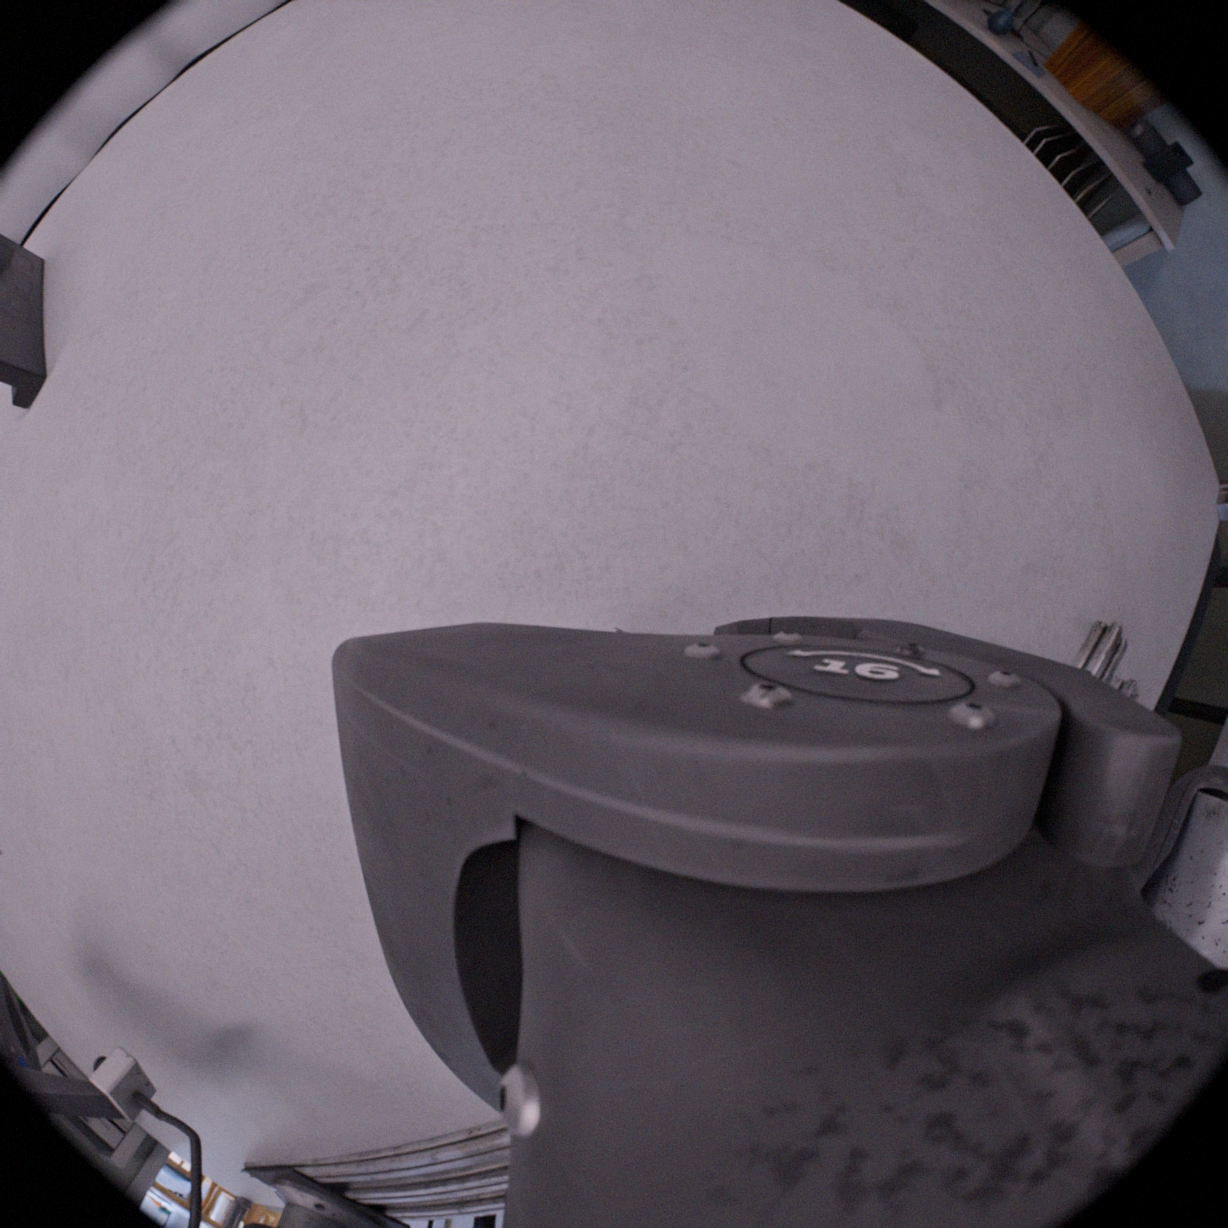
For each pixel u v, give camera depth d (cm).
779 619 10.8
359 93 15.5
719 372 18.0
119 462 16.2
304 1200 15.4
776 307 17.9
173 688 17.2
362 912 18.3
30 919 16.4
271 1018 18.4
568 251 17.3
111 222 14.3
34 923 16.5
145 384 16.0
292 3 12.7
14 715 16.0
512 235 17.1
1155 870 10.0
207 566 17.0
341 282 16.7
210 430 16.6
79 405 15.5
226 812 17.7
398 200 16.5
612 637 6.1
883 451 18.6
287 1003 18.4
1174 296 61.9
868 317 18.2
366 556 17.5
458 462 17.6
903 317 18.3
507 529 17.8
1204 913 6.1
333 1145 19.3
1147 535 20.2
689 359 17.9
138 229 14.8
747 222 17.6
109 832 17.1
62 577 16.2
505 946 5.6
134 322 15.6
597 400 17.8
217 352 16.4
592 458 17.9
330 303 16.7
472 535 17.8
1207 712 73.2
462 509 17.7
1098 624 19.6
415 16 14.8
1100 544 19.8
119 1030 17.6
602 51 16.3
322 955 18.3
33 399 14.9
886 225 18.0
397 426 17.3
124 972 17.5
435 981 5.5
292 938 18.2
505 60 16.0
